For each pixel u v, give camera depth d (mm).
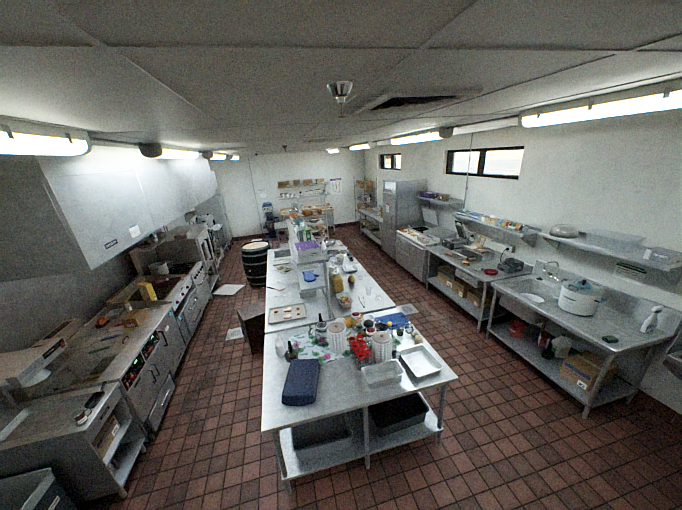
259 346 3967
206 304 5281
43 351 1868
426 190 5904
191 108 970
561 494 2063
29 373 1735
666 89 1151
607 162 2666
